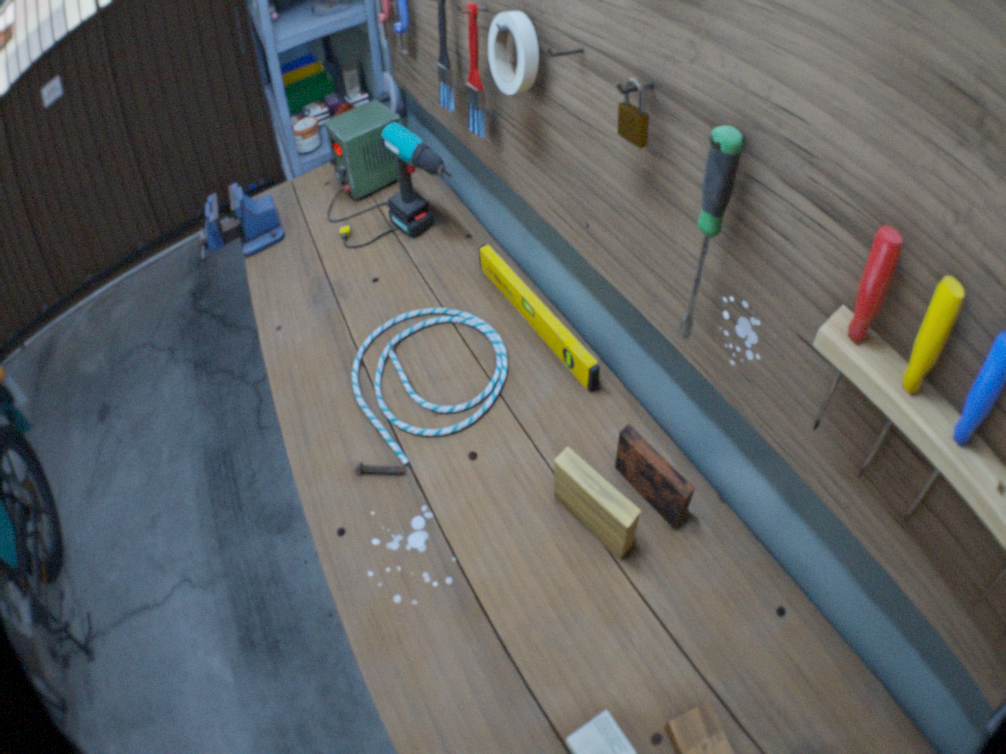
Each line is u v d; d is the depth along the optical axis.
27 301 2.280
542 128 0.850
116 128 2.359
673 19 0.526
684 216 0.625
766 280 0.537
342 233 1.296
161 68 2.413
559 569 0.719
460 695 0.594
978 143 0.273
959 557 0.357
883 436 0.411
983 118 0.261
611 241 0.784
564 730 0.558
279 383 0.975
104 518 1.625
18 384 2.111
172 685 1.212
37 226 2.180
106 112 2.278
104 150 2.368
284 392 0.959
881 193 0.377
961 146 0.289
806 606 0.633
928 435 0.340
